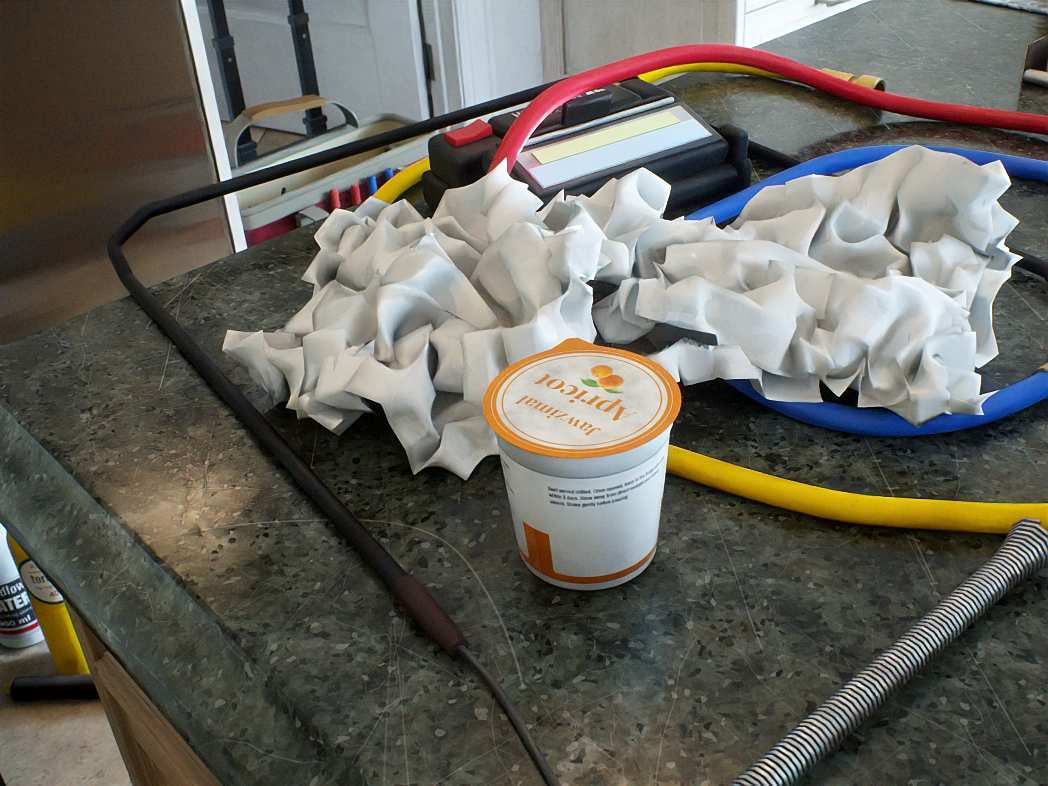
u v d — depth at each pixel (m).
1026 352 0.550
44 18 1.529
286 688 0.411
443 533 0.472
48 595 1.582
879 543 0.451
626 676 0.405
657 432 0.403
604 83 0.687
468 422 0.509
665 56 0.728
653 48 2.771
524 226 0.528
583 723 0.390
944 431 0.498
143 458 0.526
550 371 0.438
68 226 1.657
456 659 0.416
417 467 0.503
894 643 0.392
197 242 1.799
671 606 0.431
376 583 0.450
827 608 0.425
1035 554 0.420
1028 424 0.506
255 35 3.179
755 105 0.818
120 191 1.687
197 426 0.544
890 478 0.482
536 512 0.421
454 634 0.414
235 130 2.033
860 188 0.590
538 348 0.488
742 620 0.423
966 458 0.489
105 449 0.533
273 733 0.407
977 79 0.832
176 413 0.553
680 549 0.455
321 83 3.151
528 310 0.517
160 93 1.670
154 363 0.591
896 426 0.497
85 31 1.569
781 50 0.906
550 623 0.428
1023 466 0.483
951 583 0.431
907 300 0.504
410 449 0.495
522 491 0.420
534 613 0.432
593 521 0.416
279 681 0.414
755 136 0.775
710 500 0.478
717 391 0.540
